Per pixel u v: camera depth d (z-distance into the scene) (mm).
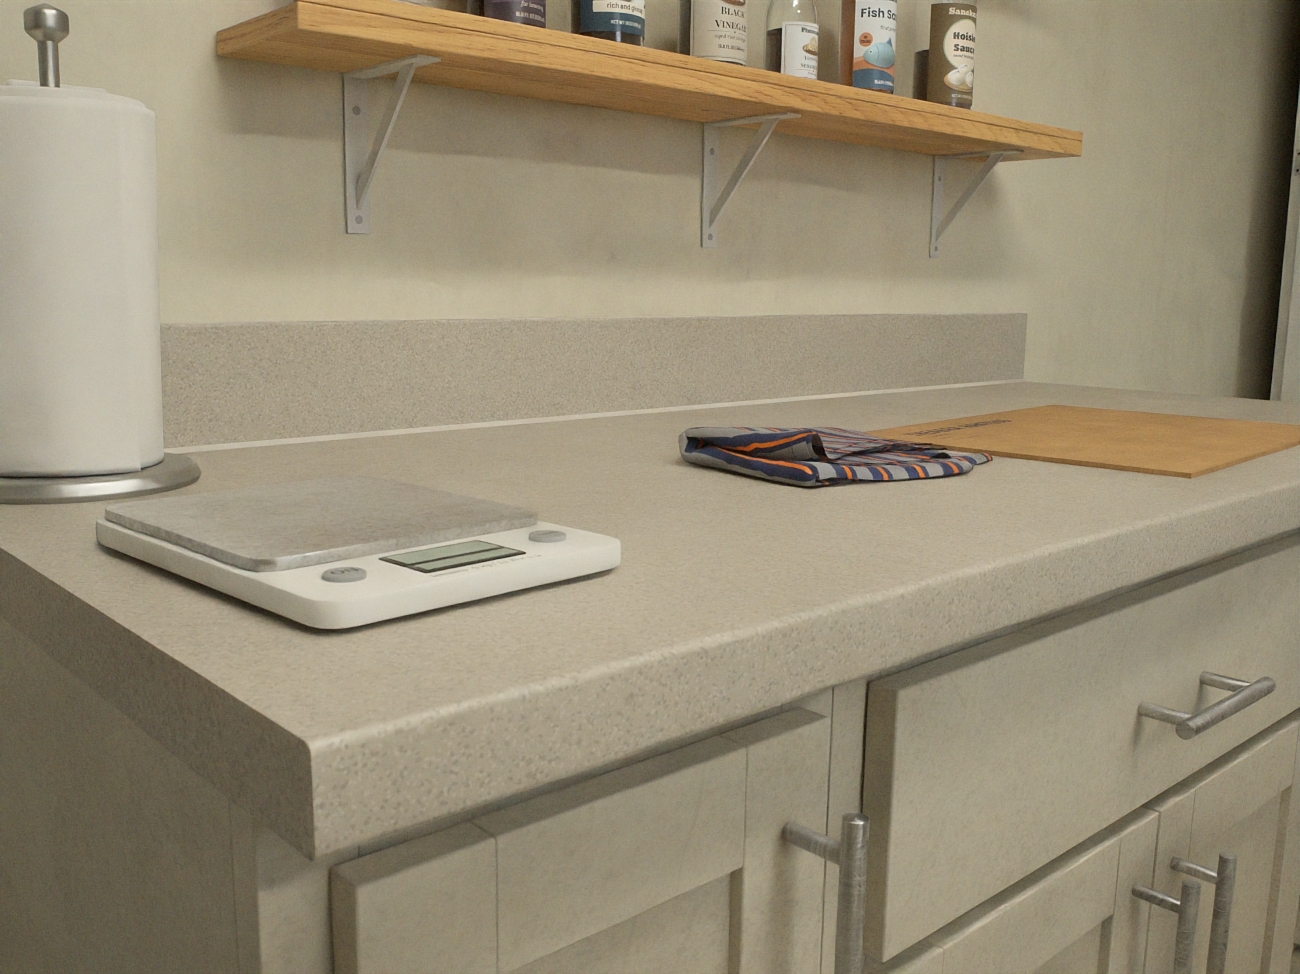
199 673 407
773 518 693
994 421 1176
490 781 393
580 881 462
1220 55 2092
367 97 1016
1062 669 703
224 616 477
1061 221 1802
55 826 573
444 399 1086
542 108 1138
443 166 1075
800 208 1403
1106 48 1825
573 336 1176
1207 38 2050
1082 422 1177
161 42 896
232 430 955
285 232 983
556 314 1183
